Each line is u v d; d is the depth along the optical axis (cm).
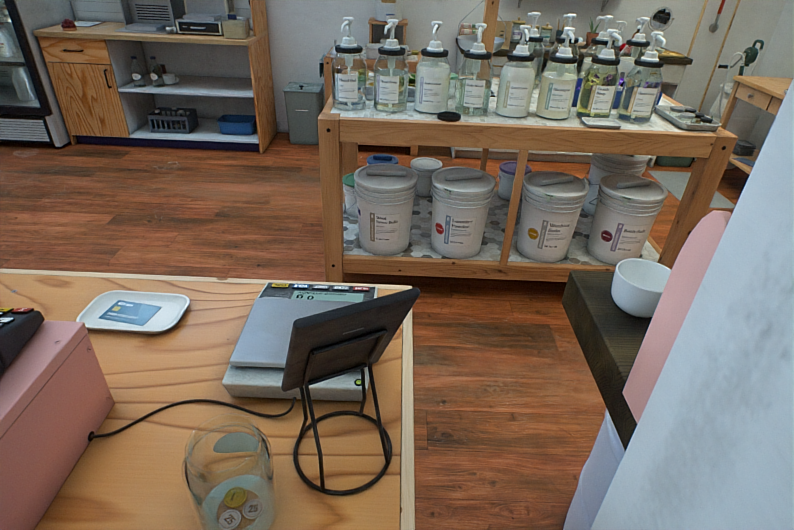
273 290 89.0
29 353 57.6
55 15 400.7
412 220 283.3
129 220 319.1
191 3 393.4
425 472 175.0
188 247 294.4
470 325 244.2
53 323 62.2
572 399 206.4
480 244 254.0
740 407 33.0
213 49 436.2
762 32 424.9
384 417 70.7
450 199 232.7
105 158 404.2
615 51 402.8
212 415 69.8
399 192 231.1
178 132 428.6
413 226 277.3
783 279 29.8
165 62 442.6
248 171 393.7
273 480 55.0
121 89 399.9
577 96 237.0
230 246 297.3
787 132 30.0
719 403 35.1
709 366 36.4
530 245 249.1
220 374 76.4
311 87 434.4
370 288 91.7
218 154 421.7
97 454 63.8
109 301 89.5
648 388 48.6
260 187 369.3
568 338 238.9
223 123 425.4
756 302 31.9
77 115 411.2
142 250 289.6
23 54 373.7
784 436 29.2
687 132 213.0
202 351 80.4
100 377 66.9
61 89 400.0
